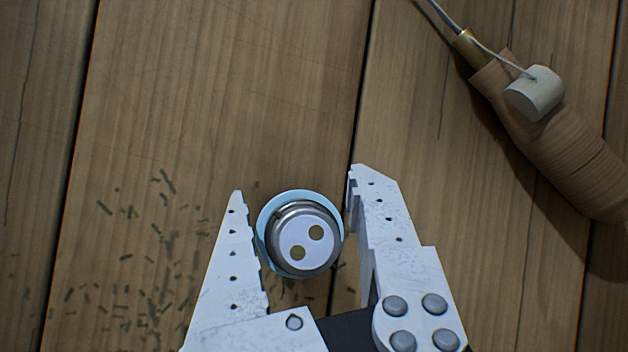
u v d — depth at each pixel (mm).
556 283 264
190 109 245
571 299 265
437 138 259
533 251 263
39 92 237
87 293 238
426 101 258
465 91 261
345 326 125
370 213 163
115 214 240
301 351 115
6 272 234
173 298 242
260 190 248
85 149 239
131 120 242
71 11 240
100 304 238
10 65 236
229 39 248
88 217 239
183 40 246
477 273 259
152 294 241
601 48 270
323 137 252
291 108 251
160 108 244
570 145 232
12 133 235
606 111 272
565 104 236
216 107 247
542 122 234
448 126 259
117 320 239
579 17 269
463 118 260
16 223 235
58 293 236
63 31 239
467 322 258
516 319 261
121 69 242
